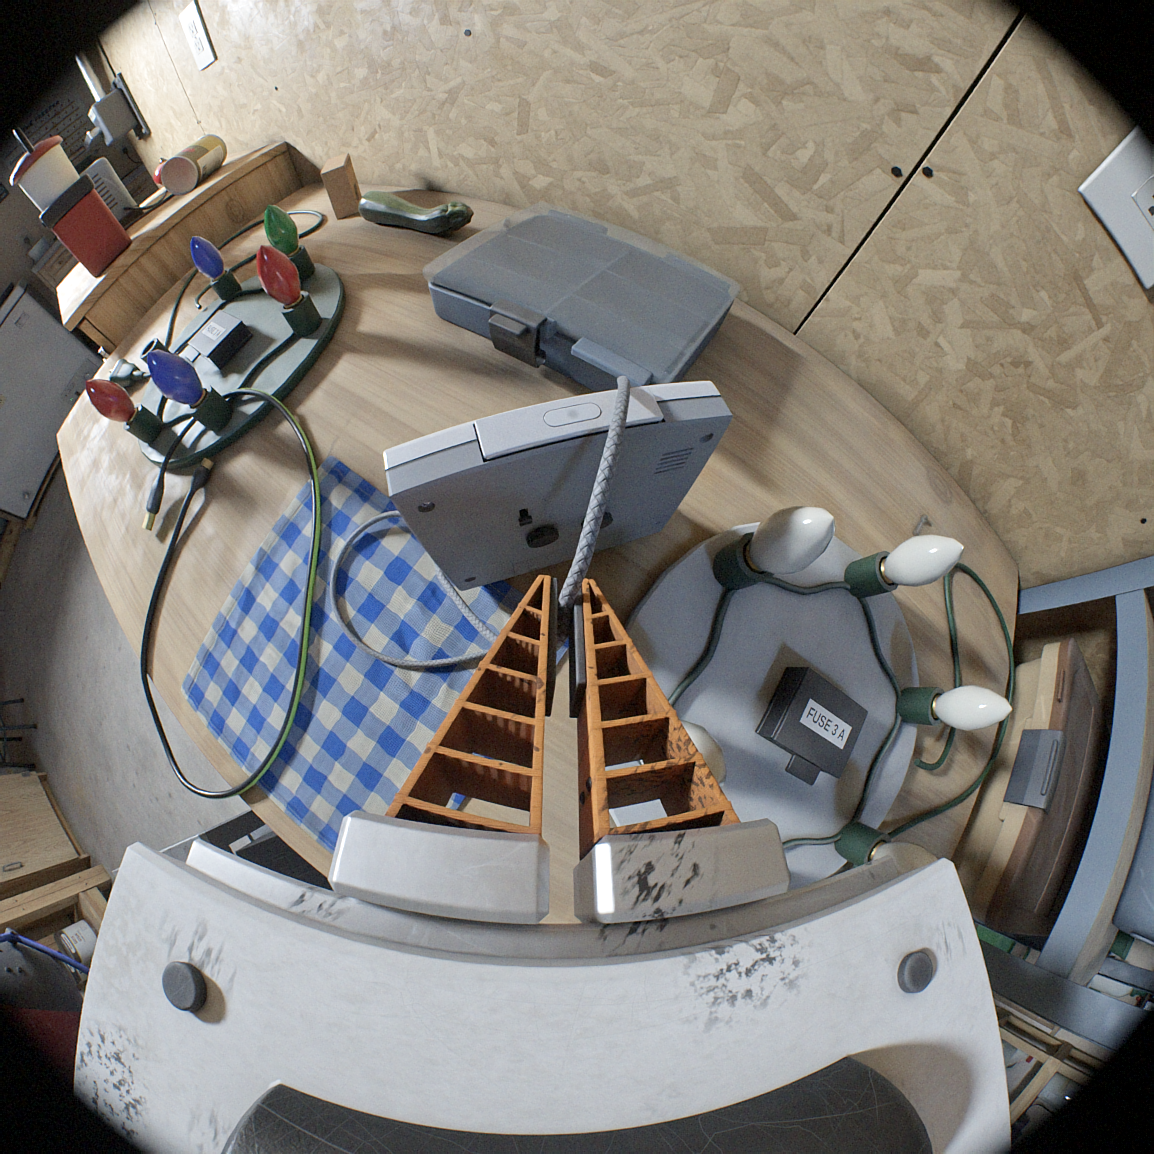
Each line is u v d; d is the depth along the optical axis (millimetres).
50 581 722
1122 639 115
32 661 610
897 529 242
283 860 477
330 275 236
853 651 202
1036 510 206
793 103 99
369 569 196
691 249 263
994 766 247
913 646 208
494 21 88
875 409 272
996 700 122
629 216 259
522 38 104
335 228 273
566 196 263
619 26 83
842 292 215
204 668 169
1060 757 157
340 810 164
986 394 183
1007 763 230
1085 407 106
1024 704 243
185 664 169
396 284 250
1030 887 129
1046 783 153
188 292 243
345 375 225
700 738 114
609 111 162
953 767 202
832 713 170
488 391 230
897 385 248
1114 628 163
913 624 225
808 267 215
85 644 722
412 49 113
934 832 188
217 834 292
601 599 88
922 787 197
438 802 57
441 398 226
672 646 192
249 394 197
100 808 576
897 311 194
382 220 261
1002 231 79
